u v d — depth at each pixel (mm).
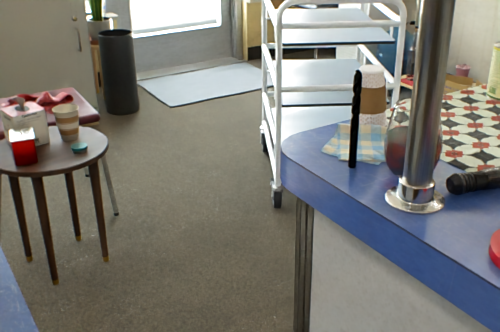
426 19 707
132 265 2279
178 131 3464
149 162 3093
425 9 705
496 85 1167
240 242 2419
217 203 2706
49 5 3283
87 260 2309
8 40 3236
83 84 3544
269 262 2294
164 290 2141
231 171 2996
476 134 1027
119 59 3548
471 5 3825
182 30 4530
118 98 3645
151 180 2911
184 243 2413
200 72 4458
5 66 3275
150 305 2067
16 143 1935
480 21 3796
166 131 3465
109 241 2428
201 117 3662
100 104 3874
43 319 2004
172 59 4576
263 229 2507
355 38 2410
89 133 2214
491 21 3728
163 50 4509
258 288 2150
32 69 3357
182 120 3619
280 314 2023
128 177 2940
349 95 2553
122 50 3535
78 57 3471
